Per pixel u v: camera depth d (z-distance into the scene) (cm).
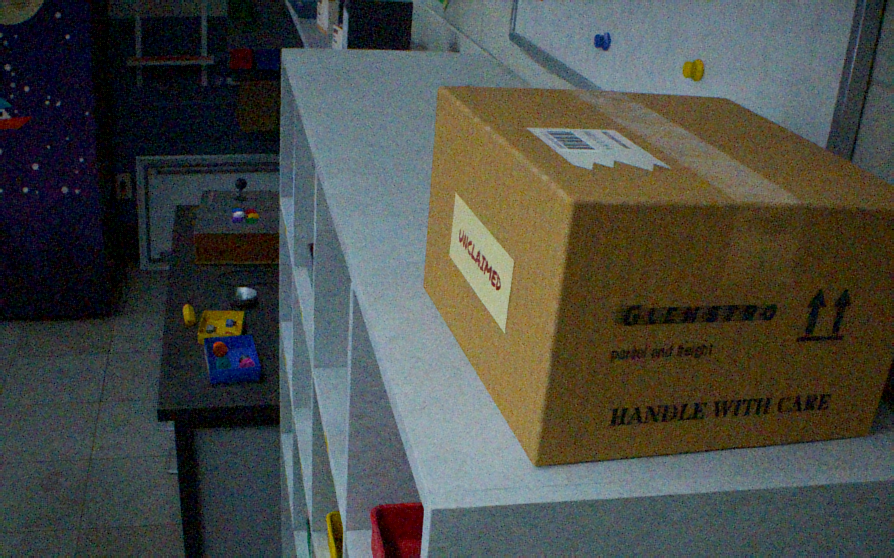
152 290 457.9
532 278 55.4
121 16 421.1
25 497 315.5
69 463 333.9
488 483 56.2
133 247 481.4
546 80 139.7
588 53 119.2
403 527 92.1
